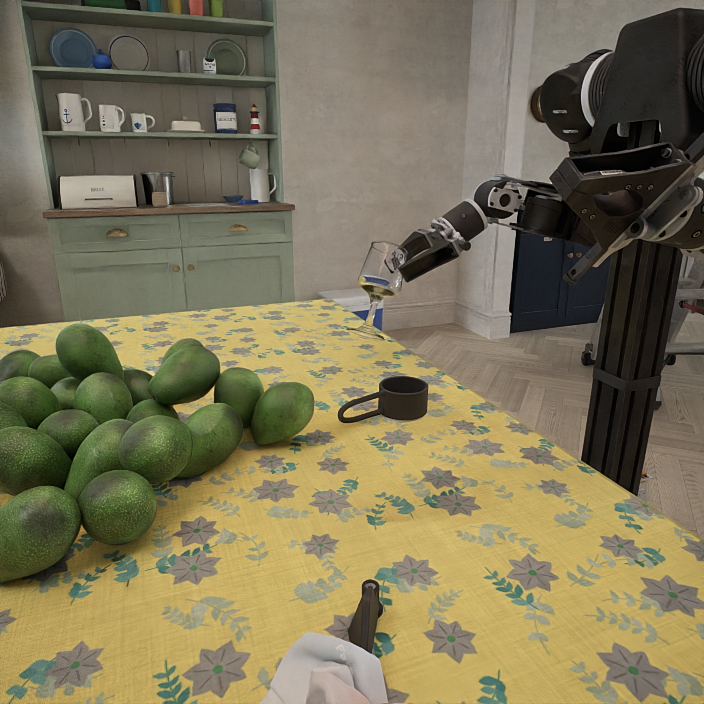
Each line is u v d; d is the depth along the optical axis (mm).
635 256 700
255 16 2940
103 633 397
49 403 631
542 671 365
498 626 402
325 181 3358
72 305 2651
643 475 817
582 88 727
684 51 583
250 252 2883
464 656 377
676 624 402
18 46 2628
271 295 3001
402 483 587
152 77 2688
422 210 3647
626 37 647
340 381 872
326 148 3300
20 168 2778
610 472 781
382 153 3434
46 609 419
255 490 576
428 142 3521
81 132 2605
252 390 654
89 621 408
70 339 659
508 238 3422
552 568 460
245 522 523
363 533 506
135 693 351
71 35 2670
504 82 3149
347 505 549
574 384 2825
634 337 715
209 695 350
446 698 347
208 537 502
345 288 3616
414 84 3376
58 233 2539
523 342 3517
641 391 750
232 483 589
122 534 454
